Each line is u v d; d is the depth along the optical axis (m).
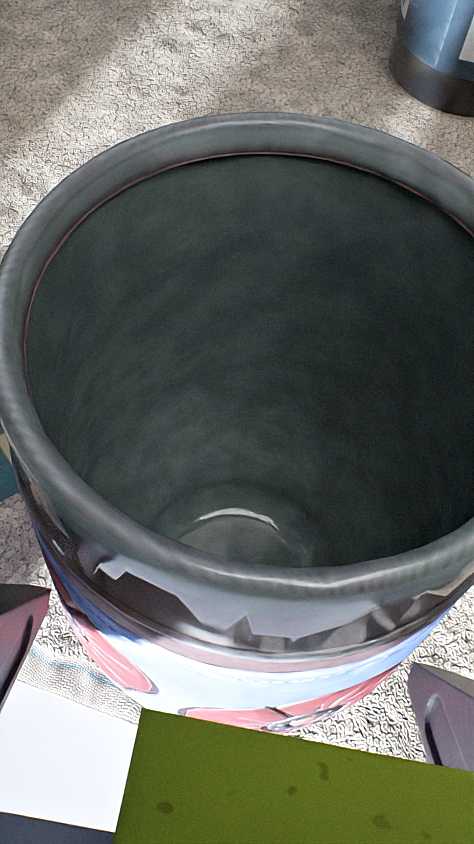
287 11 0.342
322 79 0.318
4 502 0.212
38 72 0.309
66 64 0.313
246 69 0.318
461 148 0.301
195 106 0.304
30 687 0.191
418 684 0.133
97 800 0.179
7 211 0.268
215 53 0.323
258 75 0.317
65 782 0.180
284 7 0.343
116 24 0.329
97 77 0.310
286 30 0.334
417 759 0.184
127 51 0.320
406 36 0.297
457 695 0.115
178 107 0.303
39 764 0.182
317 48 0.329
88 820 0.177
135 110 0.301
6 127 0.291
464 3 0.268
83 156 0.285
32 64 0.311
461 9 0.271
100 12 0.333
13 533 0.207
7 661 0.112
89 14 0.331
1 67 0.309
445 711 0.118
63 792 0.179
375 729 0.187
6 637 0.104
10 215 0.267
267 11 0.341
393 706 0.190
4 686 0.113
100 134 0.292
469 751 0.107
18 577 0.201
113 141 0.290
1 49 0.315
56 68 0.311
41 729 0.186
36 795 0.179
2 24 0.324
